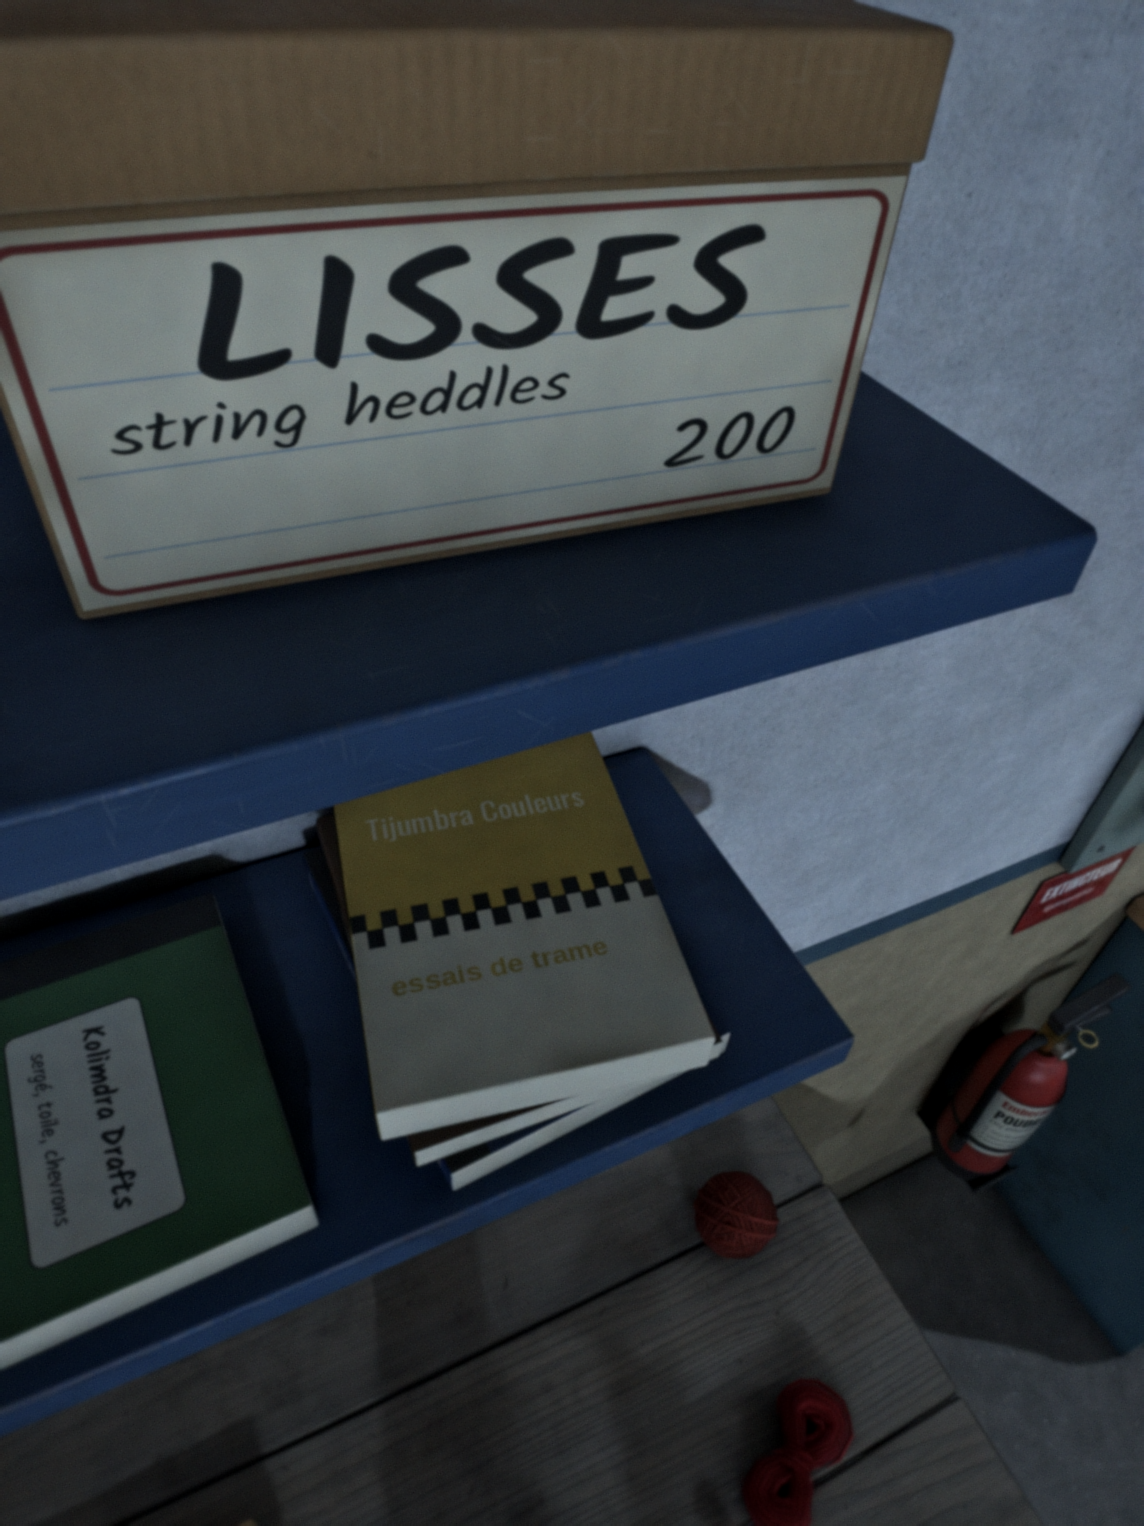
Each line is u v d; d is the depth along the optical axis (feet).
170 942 1.522
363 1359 2.672
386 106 0.569
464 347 0.692
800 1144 3.172
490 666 0.713
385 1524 2.412
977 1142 4.455
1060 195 1.530
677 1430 2.589
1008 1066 4.036
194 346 0.626
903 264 1.489
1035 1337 5.106
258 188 0.574
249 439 0.681
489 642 0.733
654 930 1.448
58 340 0.595
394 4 0.614
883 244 0.756
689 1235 2.951
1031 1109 4.148
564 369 0.731
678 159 0.651
